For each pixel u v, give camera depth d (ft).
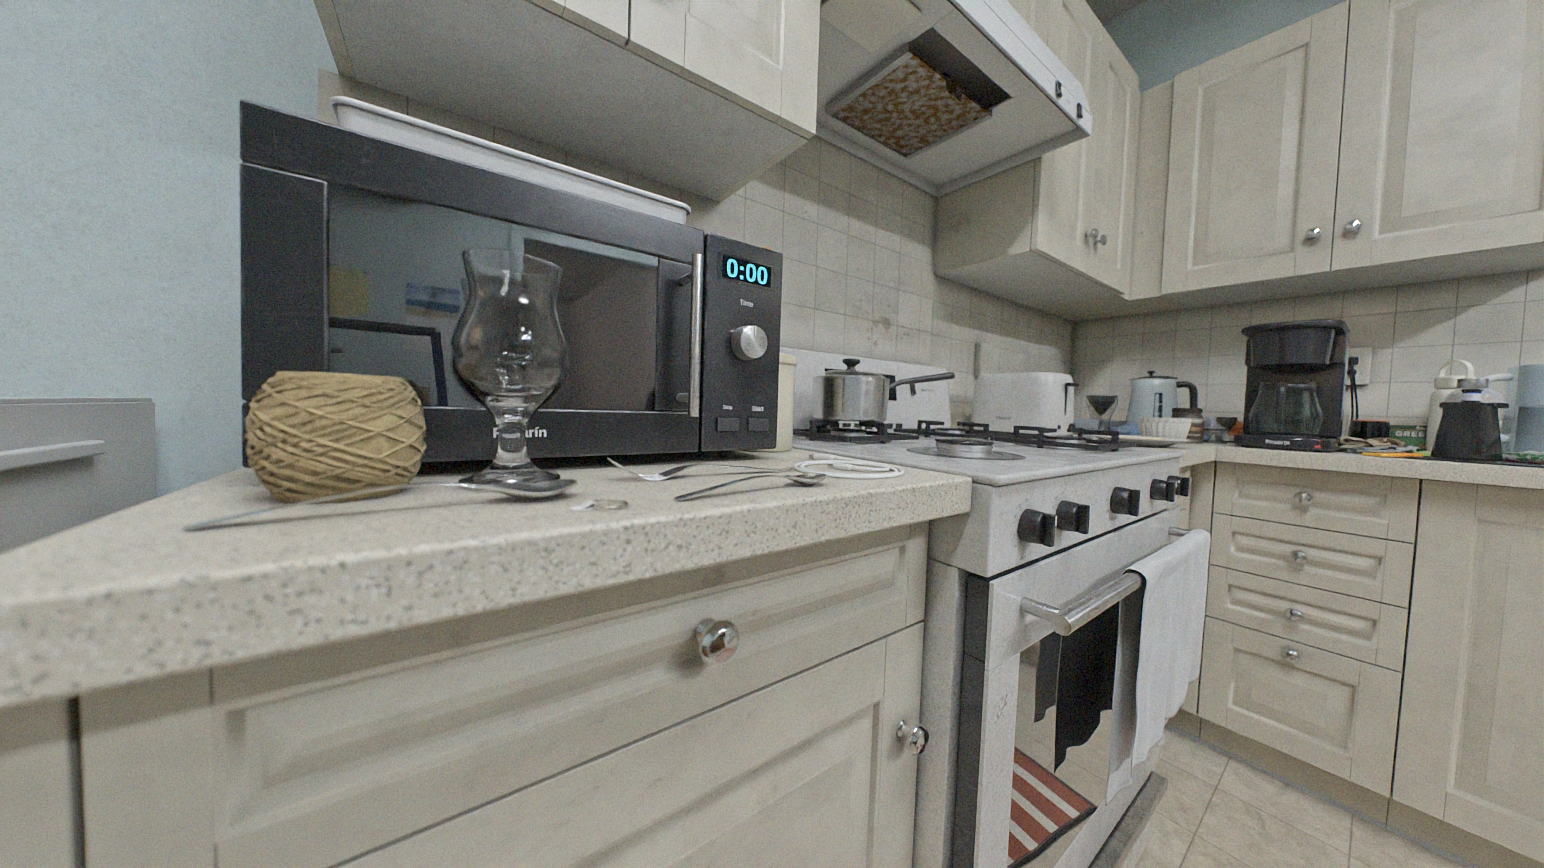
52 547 0.638
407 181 1.197
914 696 1.811
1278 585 3.908
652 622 1.150
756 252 1.861
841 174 3.914
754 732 1.339
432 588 0.717
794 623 1.443
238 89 1.888
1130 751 2.258
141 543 0.669
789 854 1.453
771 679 1.368
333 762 0.802
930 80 3.116
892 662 1.714
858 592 1.602
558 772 1.026
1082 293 5.311
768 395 1.934
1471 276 4.200
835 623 1.521
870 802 1.711
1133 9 6.357
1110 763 2.130
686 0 1.934
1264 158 4.564
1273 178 4.513
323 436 0.909
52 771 0.614
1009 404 4.356
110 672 0.534
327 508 0.906
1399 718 3.431
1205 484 4.297
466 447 1.304
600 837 1.078
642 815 1.140
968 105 3.357
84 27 1.656
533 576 0.804
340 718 0.799
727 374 1.809
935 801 1.795
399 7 1.678
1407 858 3.320
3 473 1.149
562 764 1.018
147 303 1.776
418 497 1.030
